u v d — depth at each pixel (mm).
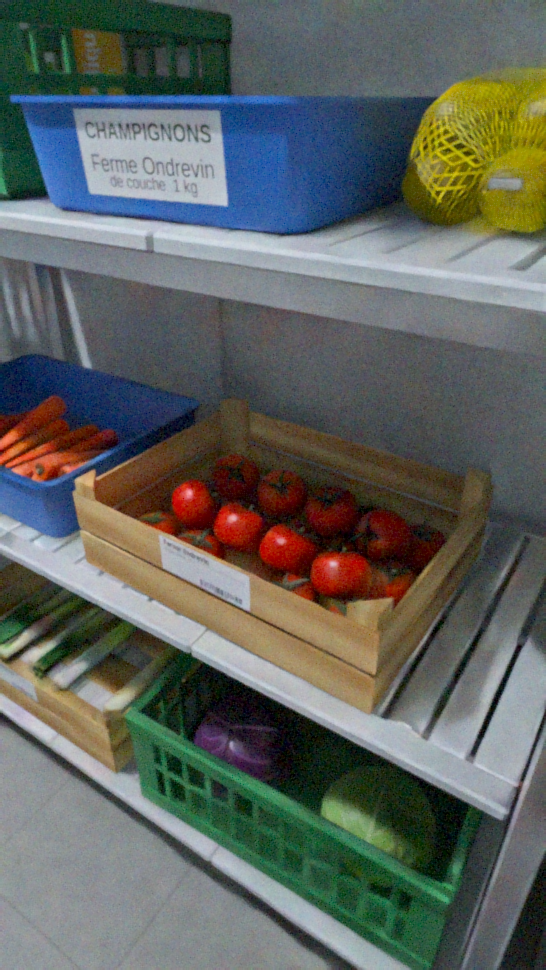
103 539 770
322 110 408
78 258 580
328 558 666
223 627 675
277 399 1046
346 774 894
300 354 981
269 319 985
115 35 728
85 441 995
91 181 508
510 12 651
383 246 420
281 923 1002
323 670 607
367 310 444
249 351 1034
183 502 760
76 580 768
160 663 1152
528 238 445
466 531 700
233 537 726
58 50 902
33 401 1192
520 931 993
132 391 1055
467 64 692
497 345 405
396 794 824
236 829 859
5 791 1191
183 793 964
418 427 923
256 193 441
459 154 415
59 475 884
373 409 952
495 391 836
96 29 612
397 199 582
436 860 880
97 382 1095
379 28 724
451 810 942
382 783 837
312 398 1006
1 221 544
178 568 676
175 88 720
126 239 474
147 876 1062
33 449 1026
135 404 1062
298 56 787
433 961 744
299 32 774
